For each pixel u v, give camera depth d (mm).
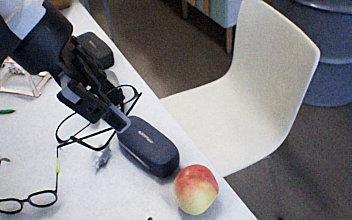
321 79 1807
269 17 1123
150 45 2472
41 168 735
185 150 747
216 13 2124
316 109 1894
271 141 1121
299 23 1699
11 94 930
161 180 694
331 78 1789
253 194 1534
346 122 1807
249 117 1225
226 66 2232
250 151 1118
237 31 1268
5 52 315
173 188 678
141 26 2678
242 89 1298
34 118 852
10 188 700
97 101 385
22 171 731
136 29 2650
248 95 1271
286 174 1599
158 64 2297
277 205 1358
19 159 757
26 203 671
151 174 706
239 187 1567
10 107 890
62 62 377
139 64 2312
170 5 2901
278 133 1116
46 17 360
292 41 1033
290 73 1049
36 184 704
